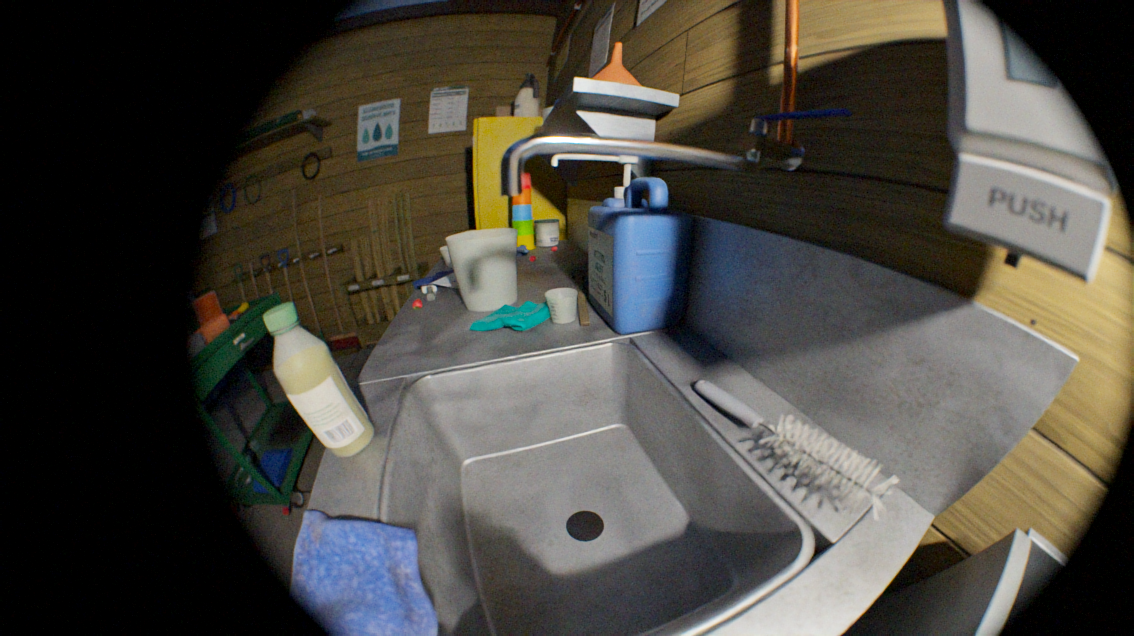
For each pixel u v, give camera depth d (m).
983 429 0.152
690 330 0.541
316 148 0.944
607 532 0.364
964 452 0.166
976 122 0.072
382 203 1.499
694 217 0.466
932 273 0.198
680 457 0.391
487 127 0.968
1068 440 0.083
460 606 0.169
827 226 0.286
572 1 0.933
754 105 0.313
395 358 0.368
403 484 0.211
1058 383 0.094
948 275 0.184
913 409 0.216
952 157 0.148
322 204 1.196
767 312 0.373
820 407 0.319
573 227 1.217
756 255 0.369
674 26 0.377
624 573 0.304
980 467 0.149
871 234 0.243
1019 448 0.126
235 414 0.603
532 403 0.460
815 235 0.302
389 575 0.107
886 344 0.237
